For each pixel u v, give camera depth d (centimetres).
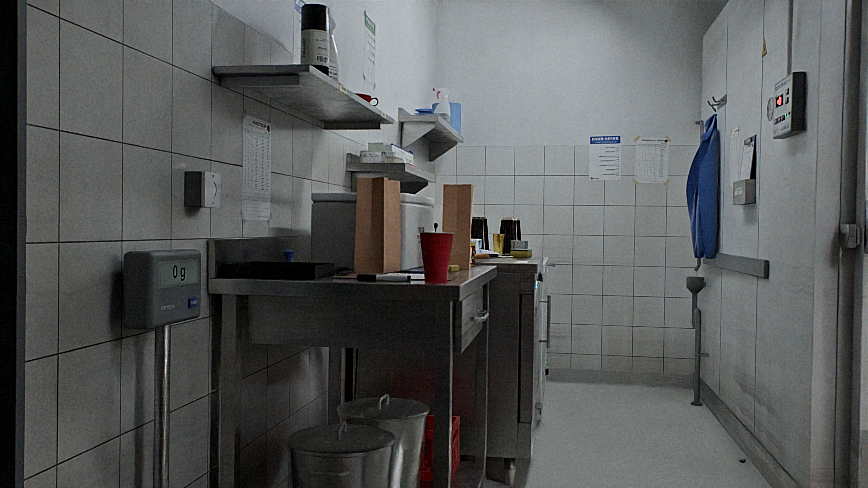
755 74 361.5
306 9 232.2
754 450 346.0
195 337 191.7
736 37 403.9
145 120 167.3
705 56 493.3
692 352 510.0
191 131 187.8
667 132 510.5
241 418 220.2
